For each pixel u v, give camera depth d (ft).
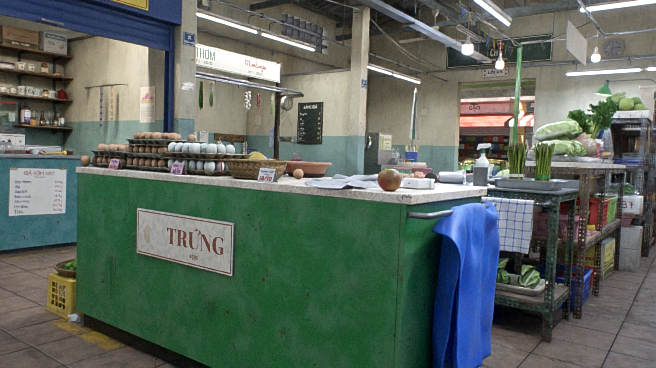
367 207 4.940
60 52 21.084
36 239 14.266
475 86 42.963
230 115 29.998
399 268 4.743
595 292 11.589
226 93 29.641
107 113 20.009
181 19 16.810
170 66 17.014
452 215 4.996
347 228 5.089
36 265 12.563
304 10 34.887
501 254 15.171
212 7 28.419
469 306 5.310
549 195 8.392
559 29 33.165
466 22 30.555
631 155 17.264
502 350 8.019
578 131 10.206
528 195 8.594
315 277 5.350
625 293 11.892
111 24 15.280
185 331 6.692
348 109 26.535
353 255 5.052
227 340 6.202
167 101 17.303
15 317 8.734
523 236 8.412
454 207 5.108
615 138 17.204
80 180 8.248
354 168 26.196
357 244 5.021
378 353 4.903
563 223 10.630
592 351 8.117
